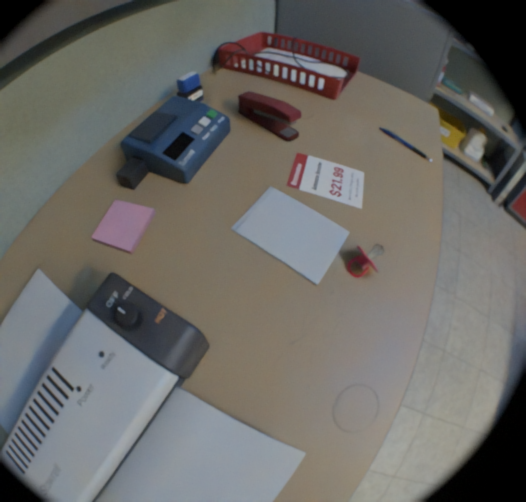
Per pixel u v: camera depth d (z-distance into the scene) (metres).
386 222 0.399
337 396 0.281
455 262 1.166
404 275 0.354
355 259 0.356
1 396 0.239
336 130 0.514
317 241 0.379
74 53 0.328
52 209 0.430
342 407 0.273
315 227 0.391
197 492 0.202
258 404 0.282
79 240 0.395
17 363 0.267
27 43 0.237
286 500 0.217
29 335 0.288
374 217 0.404
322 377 0.294
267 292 0.349
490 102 1.140
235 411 0.278
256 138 0.497
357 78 0.663
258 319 0.333
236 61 0.689
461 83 1.222
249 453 0.226
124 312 0.241
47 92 0.331
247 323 0.330
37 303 0.311
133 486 0.201
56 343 0.285
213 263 0.371
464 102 1.154
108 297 0.264
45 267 0.372
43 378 0.220
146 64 0.490
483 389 0.811
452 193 1.411
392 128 0.532
